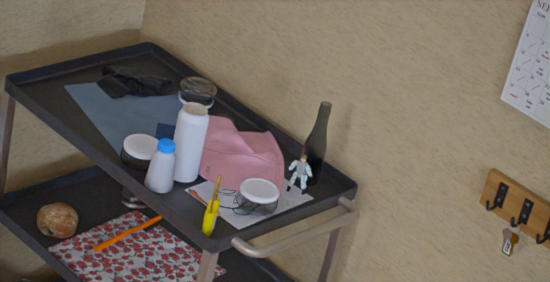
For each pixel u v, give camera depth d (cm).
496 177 288.3
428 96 298.4
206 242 283.7
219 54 342.0
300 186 312.6
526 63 277.0
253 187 299.6
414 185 307.3
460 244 302.0
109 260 332.4
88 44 350.1
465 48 288.4
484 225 296.0
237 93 340.7
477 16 284.3
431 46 294.6
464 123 293.3
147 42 350.6
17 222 338.0
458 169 297.4
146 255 336.9
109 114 321.9
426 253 309.5
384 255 318.8
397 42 301.0
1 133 328.1
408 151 306.1
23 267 375.9
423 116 300.7
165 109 329.1
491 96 286.6
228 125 326.2
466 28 287.0
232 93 342.0
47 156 360.3
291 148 324.8
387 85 305.9
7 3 324.1
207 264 285.7
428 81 297.5
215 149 318.2
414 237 310.9
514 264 292.8
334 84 317.1
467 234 299.9
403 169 308.4
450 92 294.0
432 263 309.0
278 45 326.8
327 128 322.0
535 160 282.7
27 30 332.9
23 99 317.7
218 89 337.8
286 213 302.1
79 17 343.0
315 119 324.0
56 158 363.1
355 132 316.0
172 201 297.1
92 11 345.2
